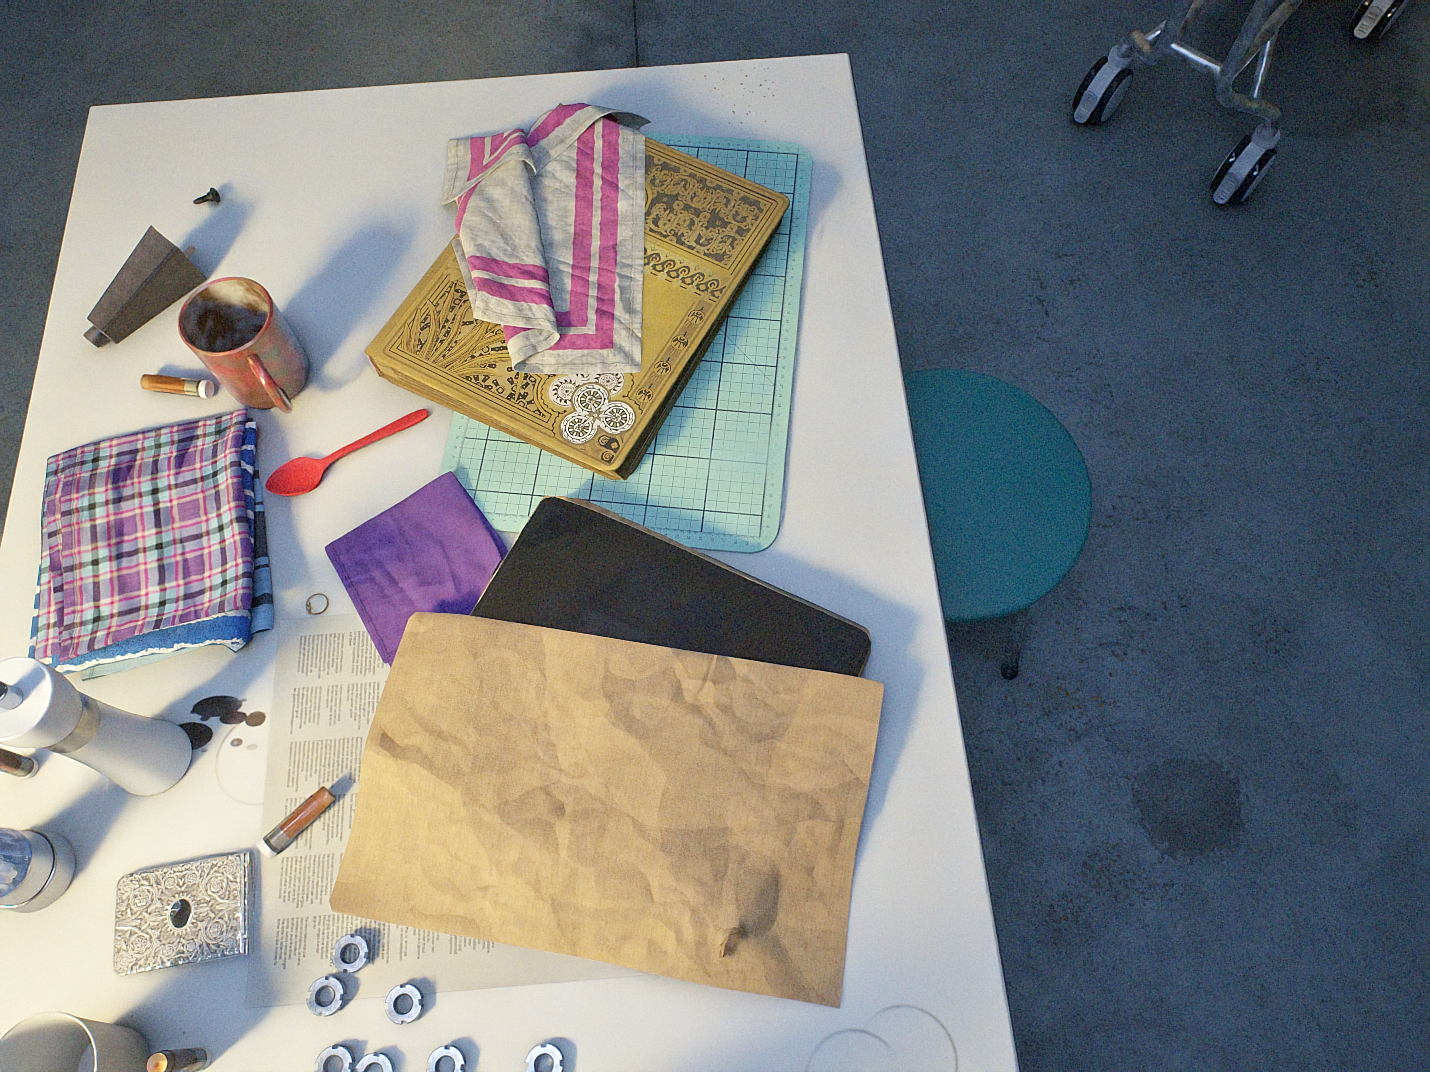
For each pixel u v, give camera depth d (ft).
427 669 2.787
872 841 2.693
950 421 4.232
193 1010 2.566
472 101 3.683
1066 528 4.049
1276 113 5.993
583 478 3.094
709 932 2.530
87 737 2.417
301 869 2.687
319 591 2.983
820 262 3.393
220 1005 2.569
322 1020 2.552
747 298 3.330
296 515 3.076
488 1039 2.530
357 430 3.182
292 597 2.977
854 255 3.402
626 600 2.849
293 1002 2.566
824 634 2.805
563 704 2.738
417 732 2.720
